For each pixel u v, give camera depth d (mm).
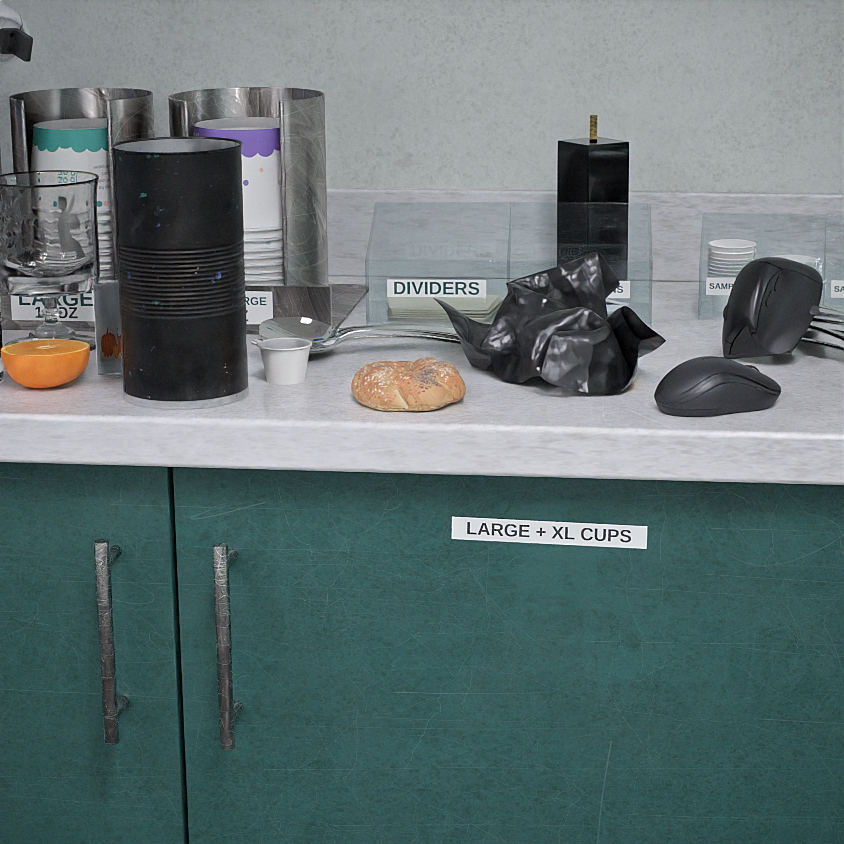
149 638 1668
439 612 1630
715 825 1645
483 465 1569
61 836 1723
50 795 1715
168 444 1597
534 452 1561
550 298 1727
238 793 1692
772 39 2052
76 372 1679
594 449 1555
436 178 2130
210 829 1703
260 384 1695
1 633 1683
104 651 1627
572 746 1644
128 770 1700
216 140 1654
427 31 2094
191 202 1578
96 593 1620
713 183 2095
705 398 1571
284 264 1912
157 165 1569
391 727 1660
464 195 2110
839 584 1582
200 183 1577
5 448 1616
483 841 1674
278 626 1650
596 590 1608
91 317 1894
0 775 1716
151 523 1642
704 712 1622
